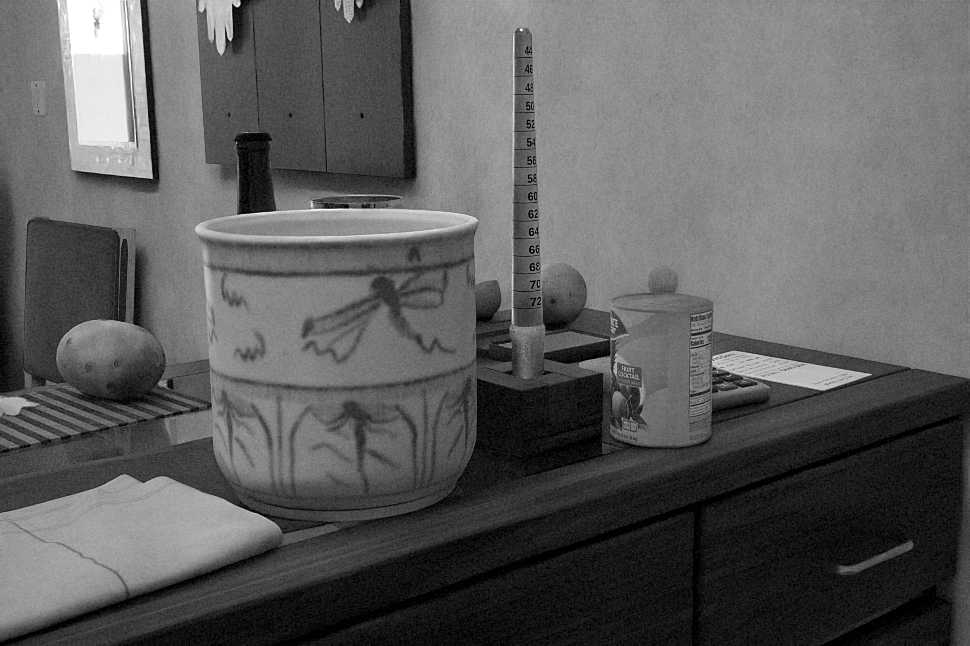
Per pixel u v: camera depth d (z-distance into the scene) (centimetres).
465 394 75.6
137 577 62.0
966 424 107.6
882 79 109.5
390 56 165.1
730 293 126.8
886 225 111.2
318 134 182.6
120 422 95.8
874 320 113.5
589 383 88.4
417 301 70.9
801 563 93.1
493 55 151.7
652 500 81.0
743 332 126.1
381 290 69.6
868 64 110.4
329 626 66.7
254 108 197.1
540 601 75.5
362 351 69.9
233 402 72.8
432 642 70.3
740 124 122.8
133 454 87.5
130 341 100.2
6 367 330.5
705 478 84.2
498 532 72.5
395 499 73.1
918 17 106.0
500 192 154.3
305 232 84.5
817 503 93.4
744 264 124.8
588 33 138.1
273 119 192.7
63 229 256.5
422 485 73.7
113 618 60.2
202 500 73.0
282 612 63.5
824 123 115.0
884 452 98.4
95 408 100.2
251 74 196.3
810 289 118.8
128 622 59.8
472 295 76.0
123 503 73.9
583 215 142.8
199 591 63.4
